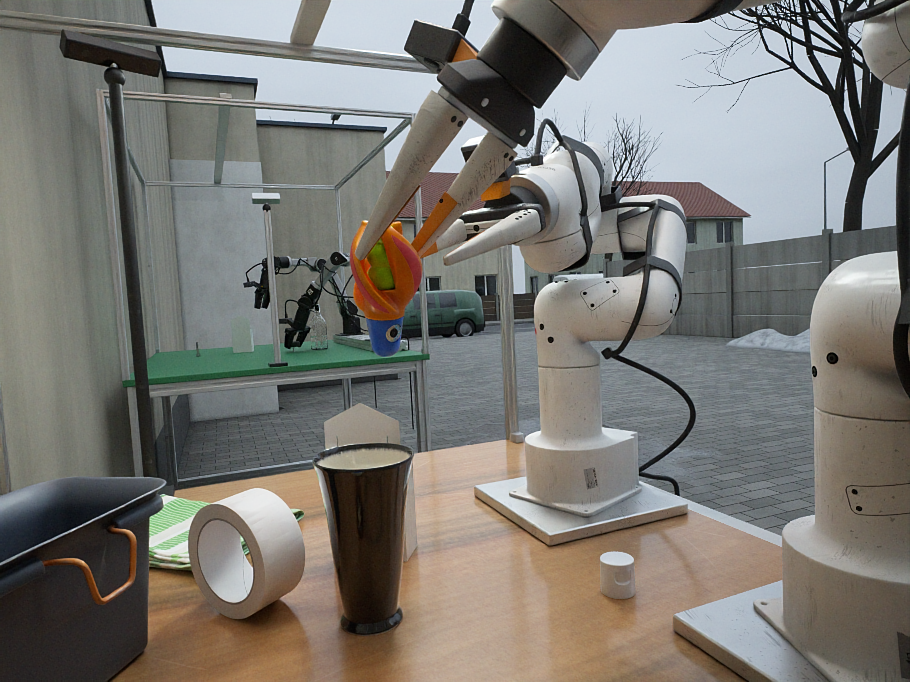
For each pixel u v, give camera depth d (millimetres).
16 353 1127
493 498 796
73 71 1825
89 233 1872
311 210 8050
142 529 487
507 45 387
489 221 602
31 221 1284
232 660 483
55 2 1662
